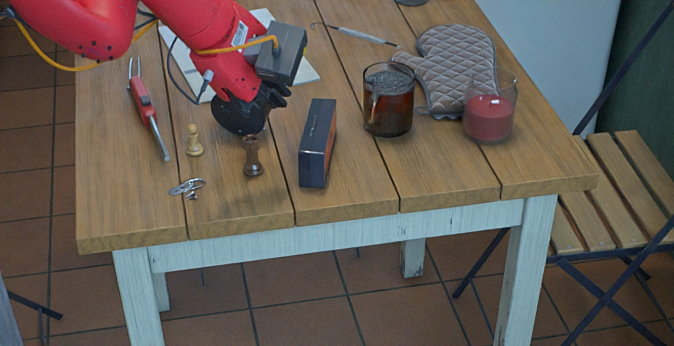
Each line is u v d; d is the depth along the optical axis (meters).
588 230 1.784
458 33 1.669
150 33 1.741
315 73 1.616
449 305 2.303
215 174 1.404
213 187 1.379
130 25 1.084
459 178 1.390
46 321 2.275
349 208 1.351
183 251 1.407
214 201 1.354
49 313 2.253
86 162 1.431
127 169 1.416
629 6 2.461
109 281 2.381
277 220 1.340
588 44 2.486
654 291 2.334
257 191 1.371
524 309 1.617
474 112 1.438
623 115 2.576
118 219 1.325
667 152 2.375
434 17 1.777
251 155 1.380
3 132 2.901
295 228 1.419
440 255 2.444
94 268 2.419
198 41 1.131
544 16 2.406
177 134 1.486
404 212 1.375
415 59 1.601
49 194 2.659
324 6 1.816
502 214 1.480
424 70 1.577
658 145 2.414
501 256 2.439
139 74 1.618
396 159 1.429
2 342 1.471
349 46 1.696
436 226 1.470
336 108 1.455
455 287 2.352
